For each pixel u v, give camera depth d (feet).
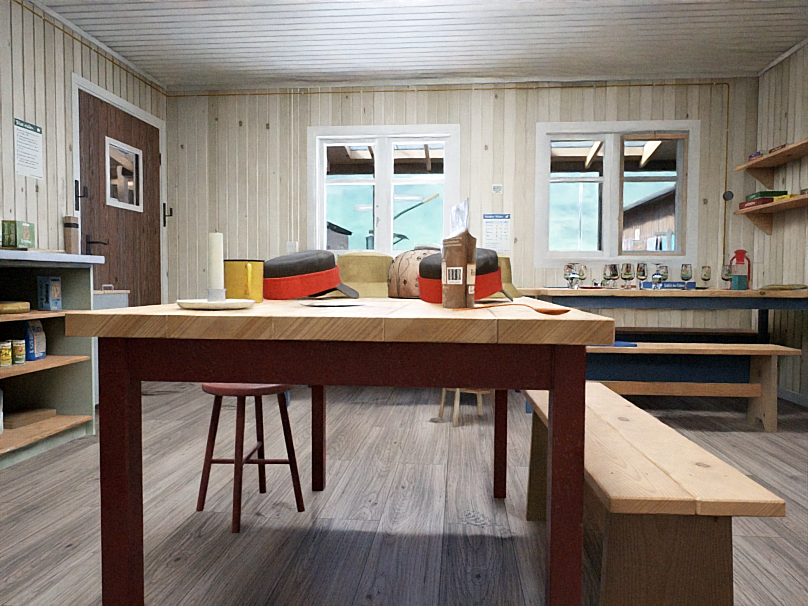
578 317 2.692
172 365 2.909
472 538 5.933
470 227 15.197
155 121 15.186
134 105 14.204
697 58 13.636
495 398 6.983
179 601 4.743
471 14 11.437
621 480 3.410
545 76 14.819
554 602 2.758
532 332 2.619
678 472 3.559
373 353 2.815
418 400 12.709
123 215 13.827
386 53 13.451
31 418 9.176
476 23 11.878
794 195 12.056
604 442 4.210
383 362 2.812
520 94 14.938
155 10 11.348
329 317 2.700
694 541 3.483
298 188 15.563
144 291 14.783
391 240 15.621
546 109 14.895
